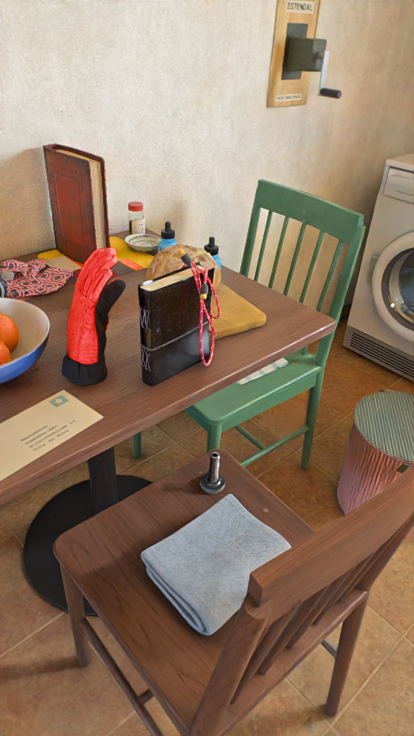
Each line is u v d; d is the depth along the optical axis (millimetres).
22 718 1105
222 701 573
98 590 869
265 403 1384
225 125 1538
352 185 2139
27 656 1210
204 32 1347
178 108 1401
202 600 793
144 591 872
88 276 779
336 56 1721
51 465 703
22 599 1324
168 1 1243
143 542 952
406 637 1289
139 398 831
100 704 1134
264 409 1396
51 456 716
